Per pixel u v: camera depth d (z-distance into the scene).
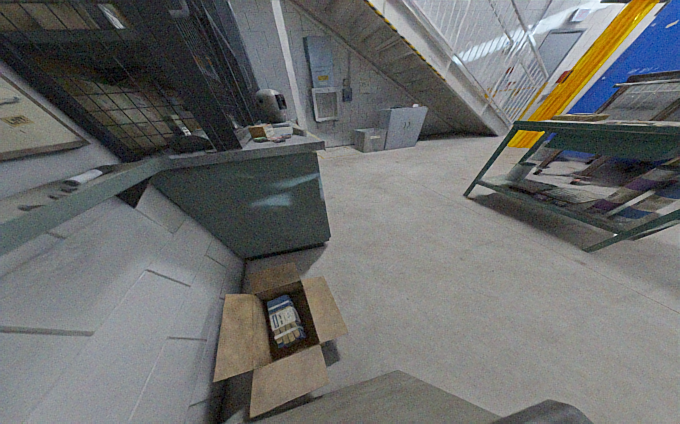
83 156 0.438
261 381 0.528
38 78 0.372
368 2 1.881
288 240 1.072
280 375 0.536
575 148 0.983
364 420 0.277
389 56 2.779
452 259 1.072
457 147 3.312
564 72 4.047
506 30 2.421
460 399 0.252
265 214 0.850
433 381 0.620
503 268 0.990
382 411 0.291
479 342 0.706
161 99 0.820
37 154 0.358
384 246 1.212
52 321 0.308
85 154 0.444
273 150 0.596
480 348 0.689
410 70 2.963
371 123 3.945
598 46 3.787
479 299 0.852
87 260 0.381
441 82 2.913
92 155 0.459
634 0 1.927
